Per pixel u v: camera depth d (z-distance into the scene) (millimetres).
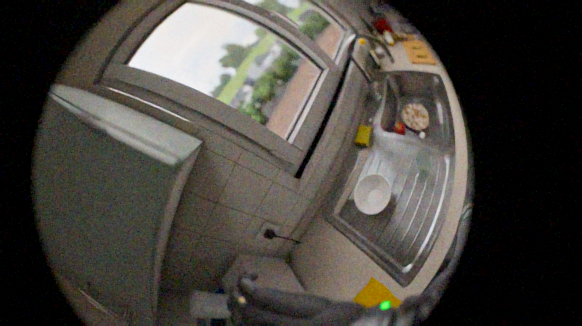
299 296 86
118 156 68
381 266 243
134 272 99
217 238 506
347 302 61
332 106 483
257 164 456
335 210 515
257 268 476
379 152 401
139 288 109
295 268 551
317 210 592
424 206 178
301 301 79
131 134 82
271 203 521
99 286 84
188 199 426
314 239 545
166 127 230
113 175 70
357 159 492
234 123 407
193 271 534
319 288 397
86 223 65
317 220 577
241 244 548
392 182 322
